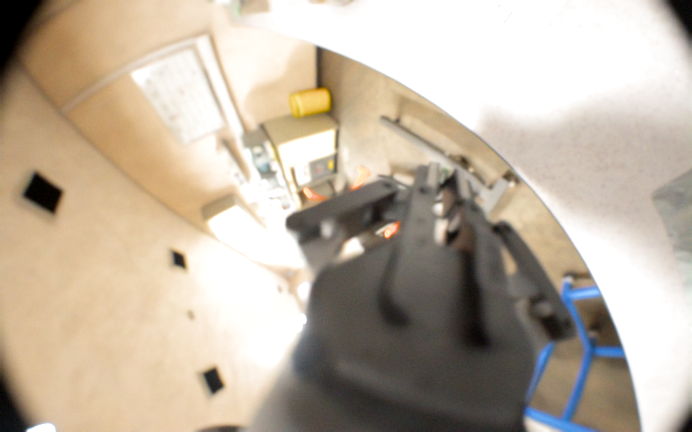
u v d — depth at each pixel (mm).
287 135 1718
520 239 60
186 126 1256
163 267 1309
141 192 1292
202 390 942
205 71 1003
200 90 1098
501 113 93
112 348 454
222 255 2891
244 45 1023
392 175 1541
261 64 1256
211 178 1936
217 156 1765
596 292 340
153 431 357
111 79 479
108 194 816
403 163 1343
